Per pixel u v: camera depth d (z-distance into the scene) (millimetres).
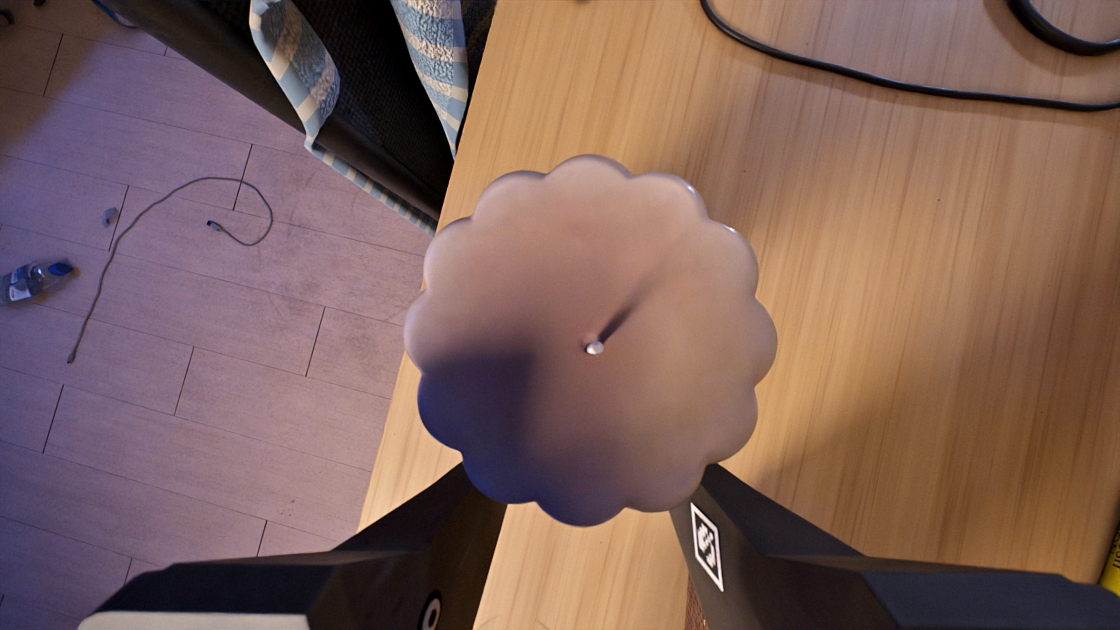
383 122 255
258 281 1002
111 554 983
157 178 1034
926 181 212
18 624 987
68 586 985
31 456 1010
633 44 226
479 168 227
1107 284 204
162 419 995
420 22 213
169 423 994
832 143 217
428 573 68
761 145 219
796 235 215
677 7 226
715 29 224
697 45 224
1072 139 209
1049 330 205
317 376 979
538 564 213
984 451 203
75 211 1042
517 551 214
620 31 227
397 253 985
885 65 217
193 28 145
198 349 1001
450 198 227
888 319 210
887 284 211
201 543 971
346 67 217
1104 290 204
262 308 997
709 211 218
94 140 1051
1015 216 209
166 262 1019
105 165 1045
